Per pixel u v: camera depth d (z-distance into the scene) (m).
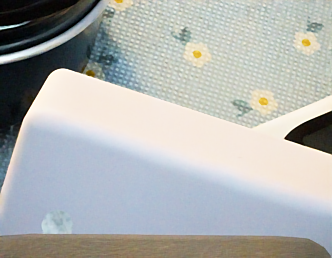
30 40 0.202
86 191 0.109
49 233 0.070
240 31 0.267
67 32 0.208
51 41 0.206
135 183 0.109
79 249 0.063
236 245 0.064
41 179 0.109
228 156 0.115
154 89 0.252
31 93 0.222
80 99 0.120
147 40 0.259
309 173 0.122
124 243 0.064
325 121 0.230
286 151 0.133
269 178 0.111
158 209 0.110
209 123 0.135
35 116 0.108
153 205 0.110
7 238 0.066
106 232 0.110
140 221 0.110
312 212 0.110
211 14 0.268
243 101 0.255
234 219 0.110
